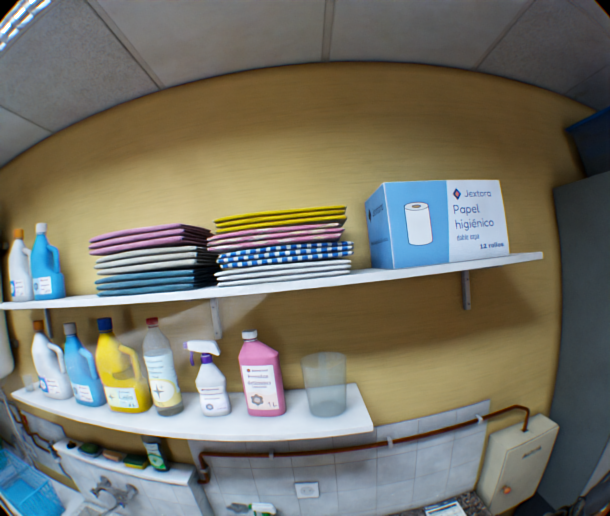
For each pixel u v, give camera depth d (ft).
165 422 2.041
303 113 2.717
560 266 2.697
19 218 2.742
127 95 2.589
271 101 2.719
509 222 2.703
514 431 2.553
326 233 1.924
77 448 2.526
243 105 2.721
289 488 2.682
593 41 1.121
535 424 2.496
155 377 2.144
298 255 2.024
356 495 2.677
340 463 2.679
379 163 2.712
